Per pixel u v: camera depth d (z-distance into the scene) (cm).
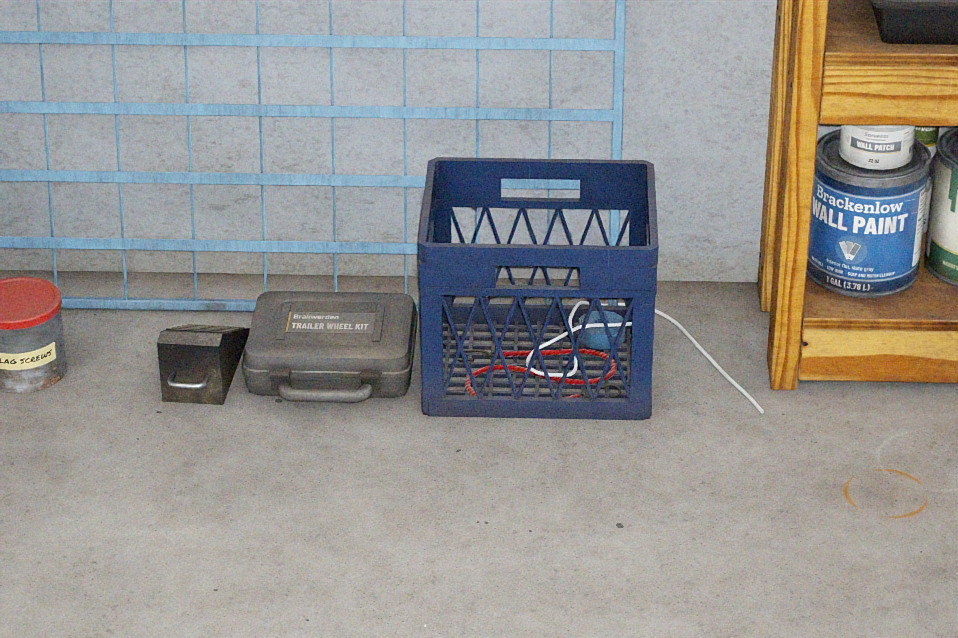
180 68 345.9
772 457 321.0
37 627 289.8
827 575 298.3
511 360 342.6
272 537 305.6
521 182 345.1
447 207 341.1
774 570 299.2
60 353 337.1
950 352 330.8
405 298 343.4
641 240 342.8
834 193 327.2
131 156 354.1
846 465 319.3
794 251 323.0
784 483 315.7
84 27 343.0
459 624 290.0
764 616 291.2
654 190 328.8
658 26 339.4
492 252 315.4
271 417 329.9
